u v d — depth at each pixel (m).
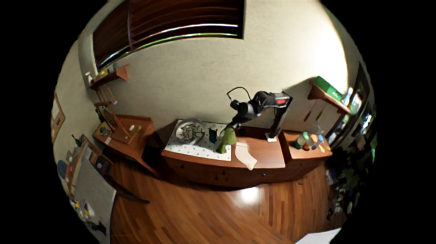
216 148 0.753
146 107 0.911
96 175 0.477
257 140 0.810
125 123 0.974
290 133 0.854
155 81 0.692
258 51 0.466
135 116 0.991
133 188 1.072
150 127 1.020
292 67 0.473
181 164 0.754
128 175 1.203
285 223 0.735
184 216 0.937
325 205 0.620
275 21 0.286
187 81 0.682
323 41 0.207
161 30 0.451
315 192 0.937
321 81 0.389
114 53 0.507
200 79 0.663
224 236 0.748
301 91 0.574
